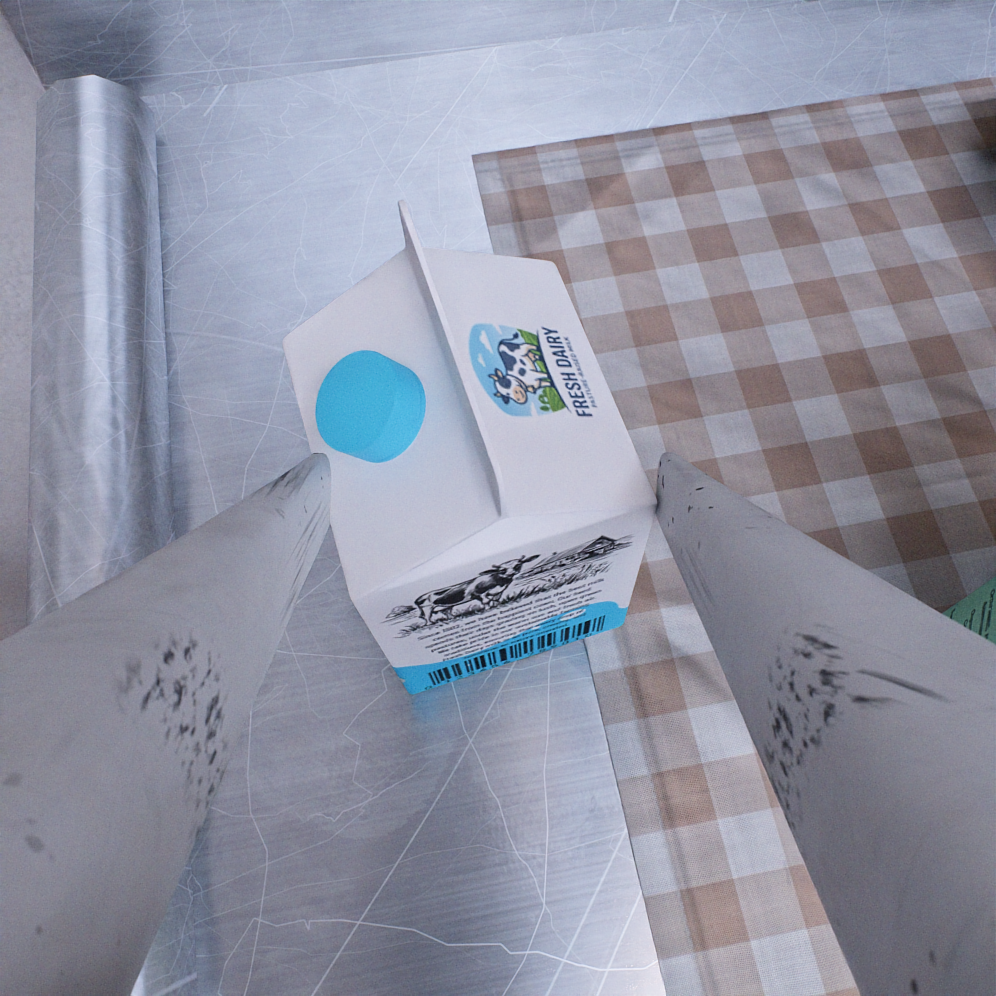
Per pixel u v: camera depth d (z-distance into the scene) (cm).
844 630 9.8
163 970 20.2
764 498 26.7
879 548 26.1
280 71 33.6
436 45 33.8
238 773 23.7
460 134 32.6
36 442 25.3
